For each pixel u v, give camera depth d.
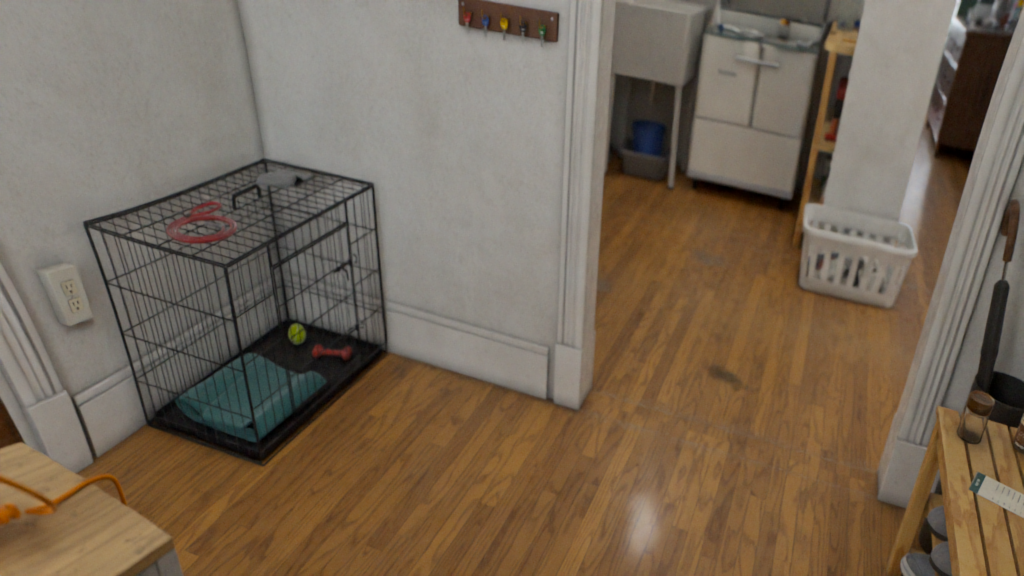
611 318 3.314
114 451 2.249
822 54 4.660
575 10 2.081
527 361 2.690
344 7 2.303
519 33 2.162
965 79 6.104
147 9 2.150
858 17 4.503
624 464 2.493
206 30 2.322
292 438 2.385
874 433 2.819
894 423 2.491
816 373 3.133
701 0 4.732
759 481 2.505
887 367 3.248
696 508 2.357
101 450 2.225
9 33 1.899
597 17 2.073
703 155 4.700
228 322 2.636
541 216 2.429
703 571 2.140
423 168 2.482
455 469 2.368
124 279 2.203
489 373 2.770
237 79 2.464
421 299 2.732
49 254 2.001
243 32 2.453
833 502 2.461
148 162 2.208
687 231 4.264
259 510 2.124
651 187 4.809
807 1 4.549
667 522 2.288
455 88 2.317
